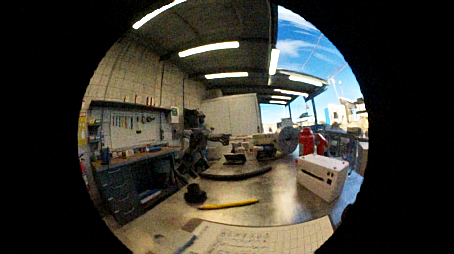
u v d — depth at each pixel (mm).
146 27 905
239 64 3174
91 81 549
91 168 714
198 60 2906
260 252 108
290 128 793
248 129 4344
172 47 2027
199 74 3711
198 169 3830
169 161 2782
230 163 732
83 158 560
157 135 2450
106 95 1035
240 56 2654
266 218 212
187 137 1321
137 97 1688
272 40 1622
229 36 1790
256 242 137
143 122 1980
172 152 1979
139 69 1704
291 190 309
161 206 278
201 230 187
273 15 745
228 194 362
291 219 179
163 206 280
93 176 719
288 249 92
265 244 126
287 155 768
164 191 1763
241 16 1067
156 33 1267
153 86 2250
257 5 655
